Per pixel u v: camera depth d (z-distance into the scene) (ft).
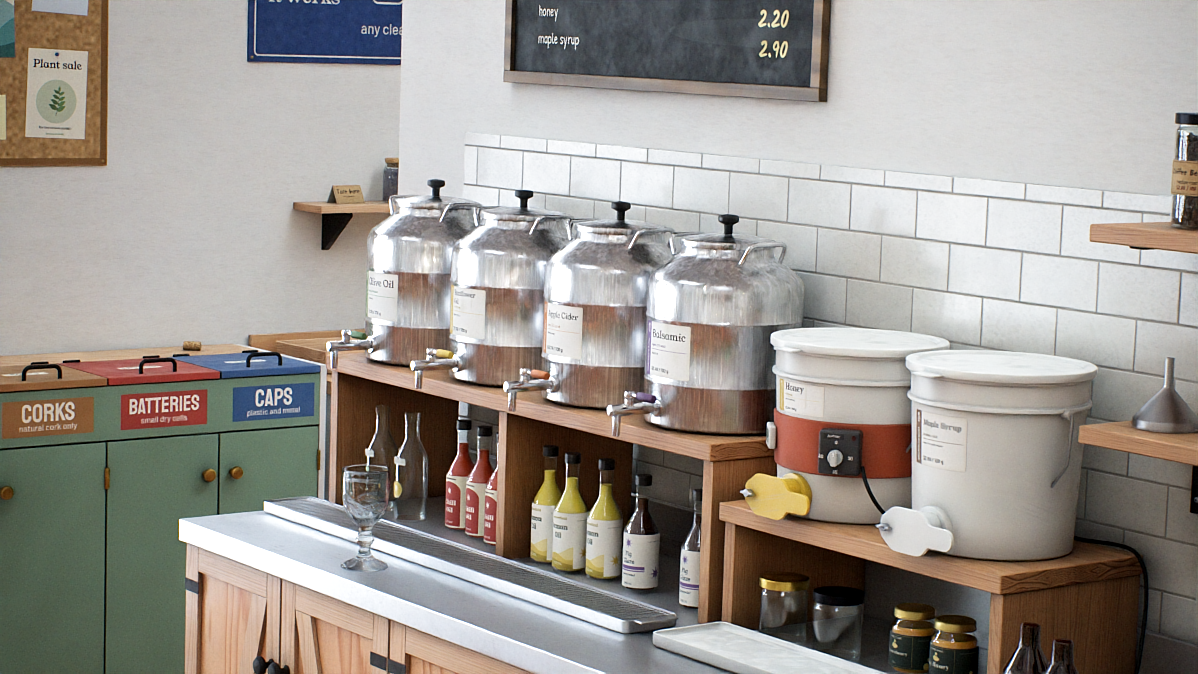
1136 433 11.051
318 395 21.003
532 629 12.716
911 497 12.317
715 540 12.868
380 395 15.856
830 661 12.070
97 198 21.314
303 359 21.300
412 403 16.006
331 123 22.584
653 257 13.758
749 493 12.308
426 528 15.172
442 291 15.136
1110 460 11.970
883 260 13.135
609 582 13.856
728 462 12.860
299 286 22.582
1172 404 11.149
